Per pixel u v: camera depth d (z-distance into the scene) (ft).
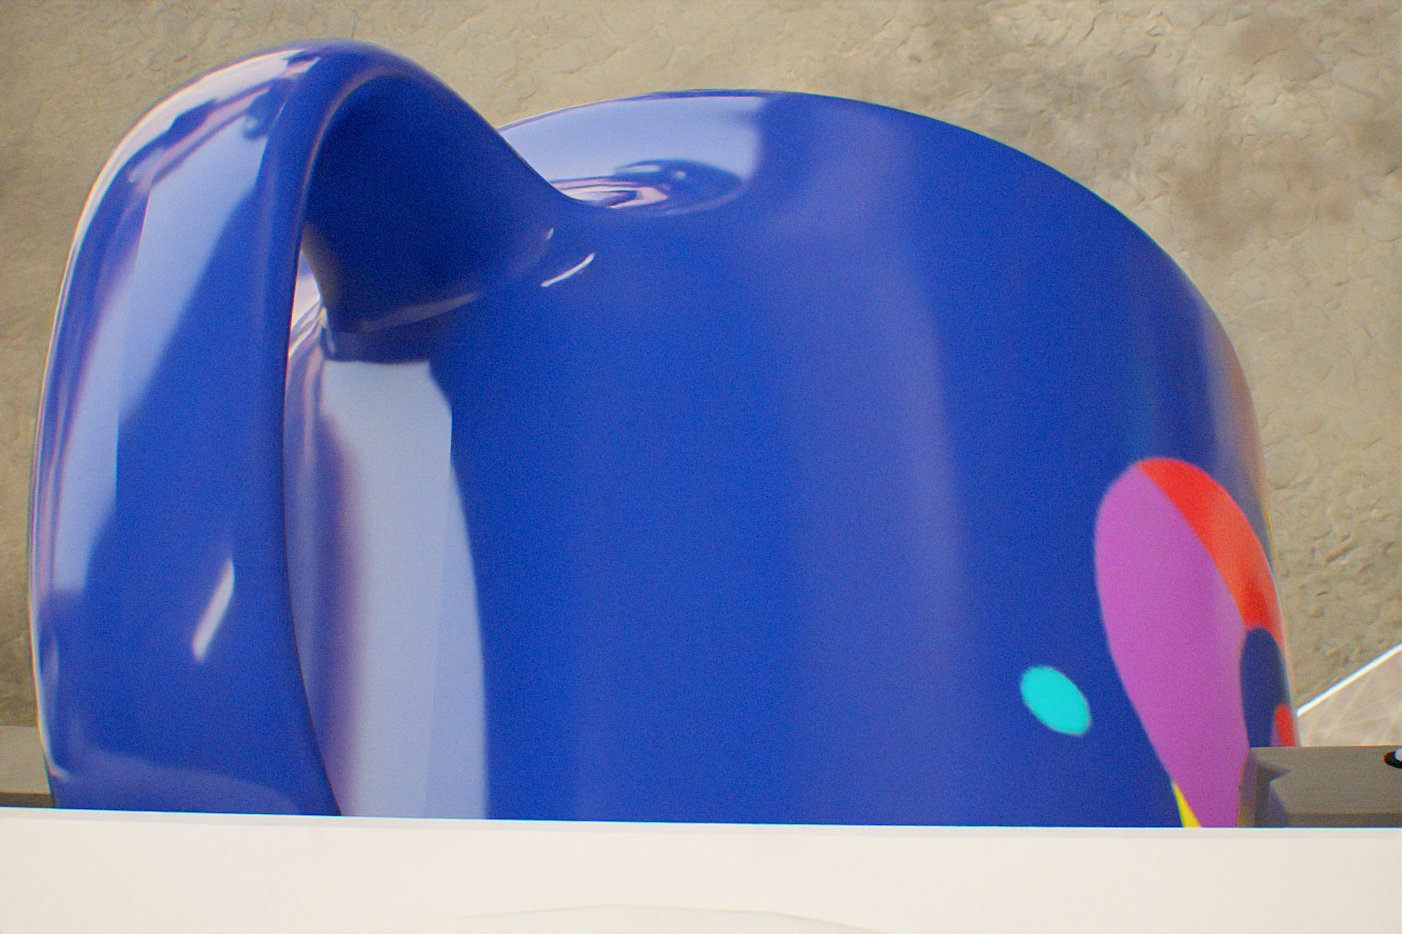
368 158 0.722
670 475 0.715
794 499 0.712
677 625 0.688
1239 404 0.837
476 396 0.743
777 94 0.800
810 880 0.478
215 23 5.461
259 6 5.471
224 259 0.621
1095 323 0.786
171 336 0.611
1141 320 0.802
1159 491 0.765
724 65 5.375
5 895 0.464
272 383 0.607
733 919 0.320
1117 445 0.763
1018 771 0.679
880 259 0.765
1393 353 5.098
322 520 0.746
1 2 5.503
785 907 0.466
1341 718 1.930
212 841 0.489
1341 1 5.375
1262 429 5.054
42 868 0.475
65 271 0.644
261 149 0.643
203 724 0.576
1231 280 5.165
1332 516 4.987
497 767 0.672
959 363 0.752
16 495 5.109
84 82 5.426
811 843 0.494
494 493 0.723
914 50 5.371
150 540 0.588
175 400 0.601
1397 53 5.328
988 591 0.709
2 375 5.200
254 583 0.583
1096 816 0.682
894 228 0.774
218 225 0.627
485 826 0.503
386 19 5.446
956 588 0.706
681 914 0.321
